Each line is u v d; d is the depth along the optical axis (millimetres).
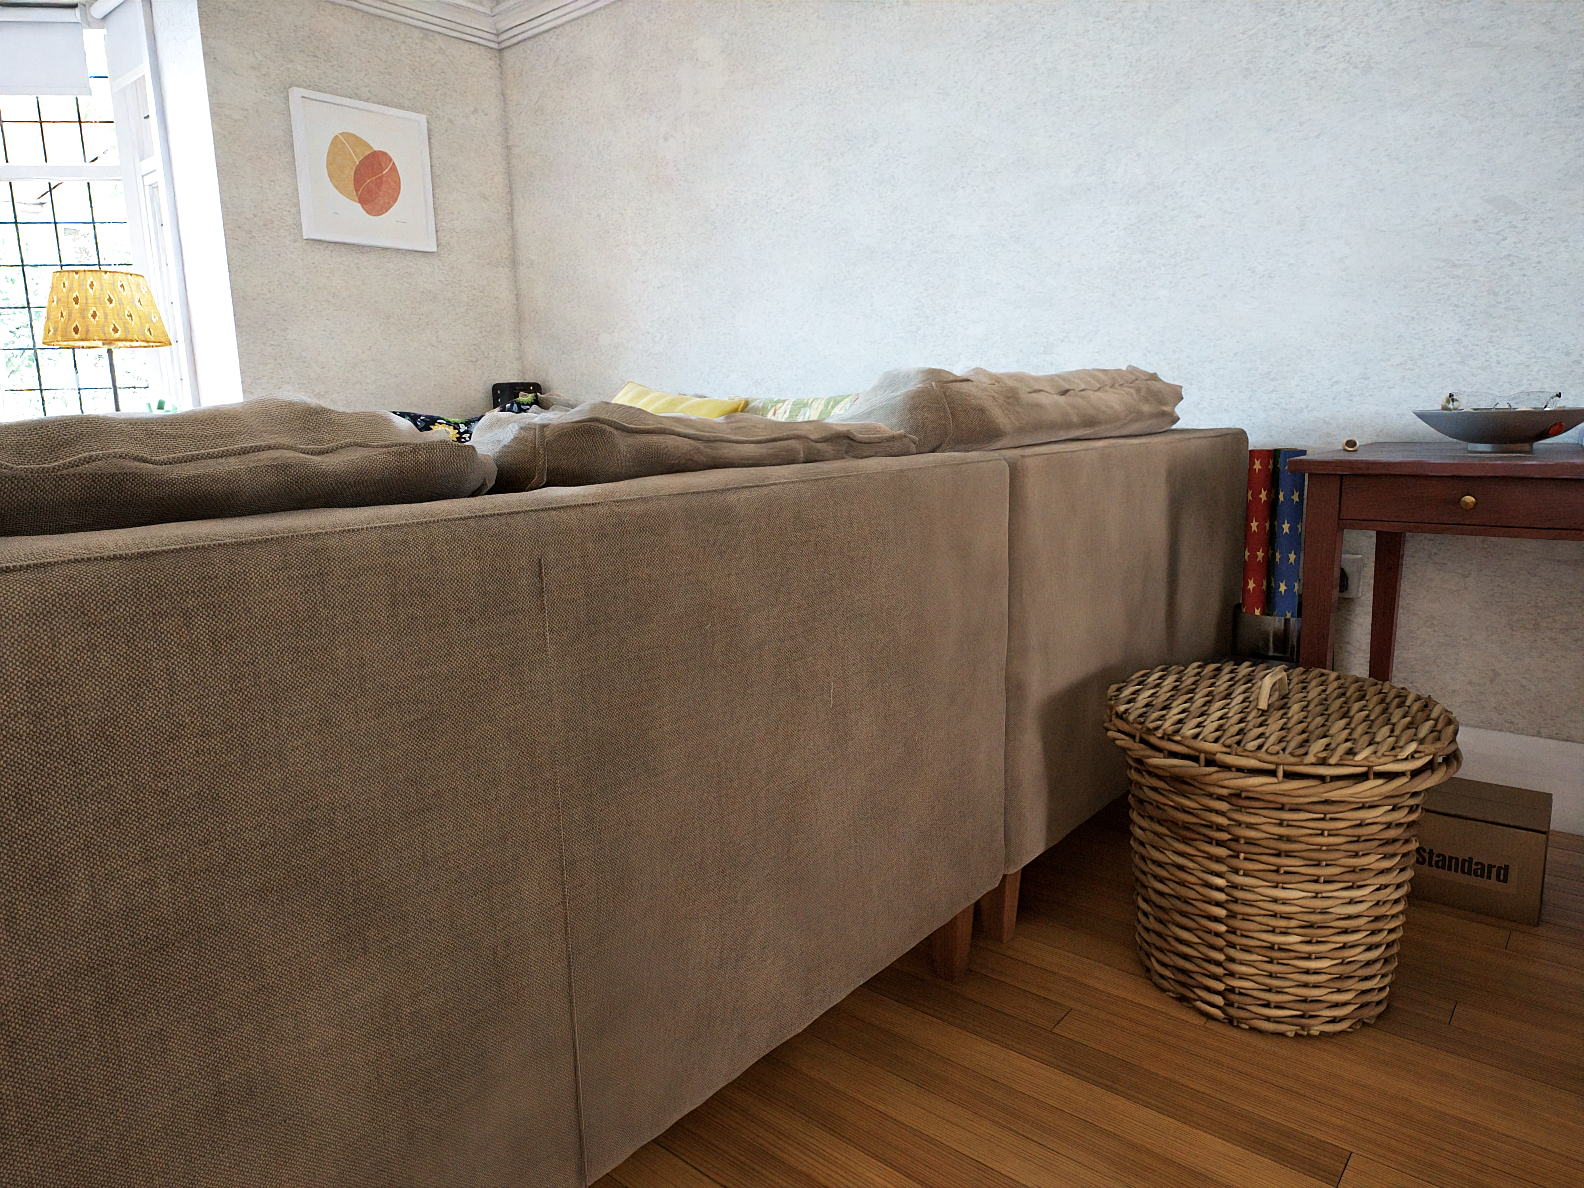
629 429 971
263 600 642
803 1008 1114
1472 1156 1109
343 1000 704
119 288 2968
